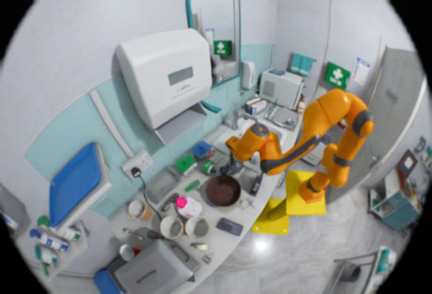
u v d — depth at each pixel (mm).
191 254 419
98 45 229
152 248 288
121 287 363
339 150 378
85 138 319
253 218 527
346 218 862
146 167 574
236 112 864
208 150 800
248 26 733
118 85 355
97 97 299
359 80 687
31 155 115
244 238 1076
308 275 553
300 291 429
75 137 282
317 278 467
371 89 582
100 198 436
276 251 901
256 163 902
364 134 202
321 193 577
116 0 168
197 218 480
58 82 168
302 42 1004
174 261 263
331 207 1071
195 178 715
